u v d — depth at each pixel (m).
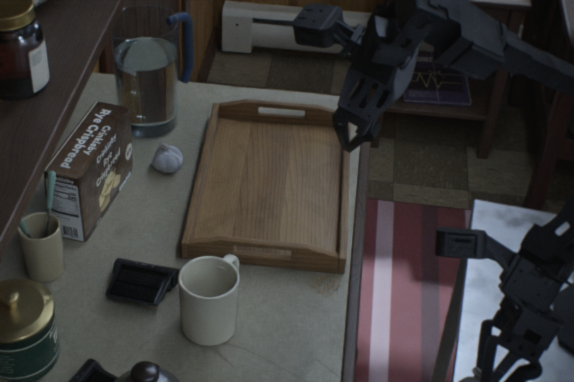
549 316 0.861
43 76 0.995
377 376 2.343
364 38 1.012
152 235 1.426
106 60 1.920
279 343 1.261
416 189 2.898
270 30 3.391
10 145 0.938
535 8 3.034
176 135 1.617
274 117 1.623
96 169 1.385
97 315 1.303
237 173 1.522
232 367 1.231
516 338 0.852
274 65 3.441
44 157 0.930
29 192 0.896
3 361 1.182
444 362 1.801
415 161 3.004
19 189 0.886
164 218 1.455
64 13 1.138
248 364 1.234
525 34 3.084
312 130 1.609
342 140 1.101
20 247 1.409
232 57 3.486
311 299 1.322
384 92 1.057
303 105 1.603
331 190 1.487
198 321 1.226
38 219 1.344
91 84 1.740
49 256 1.321
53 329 1.204
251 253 1.364
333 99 1.694
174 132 1.624
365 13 3.342
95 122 1.436
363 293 2.559
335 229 1.418
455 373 1.294
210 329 1.233
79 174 1.341
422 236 2.728
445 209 2.817
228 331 1.251
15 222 0.865
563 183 2.912
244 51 3.467
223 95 1.708
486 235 0.888
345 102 1.014
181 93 1.714
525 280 0.884
